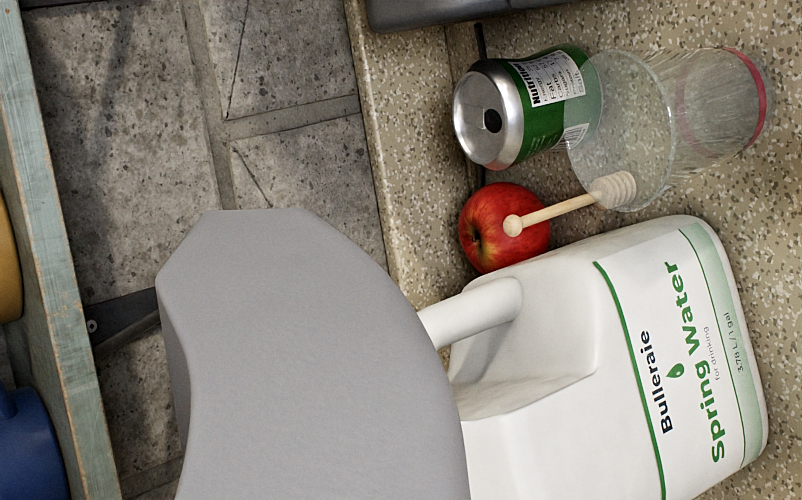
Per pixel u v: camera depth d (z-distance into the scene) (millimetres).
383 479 53
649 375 507
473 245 687
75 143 608
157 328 640
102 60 617
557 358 514
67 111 604
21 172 447
